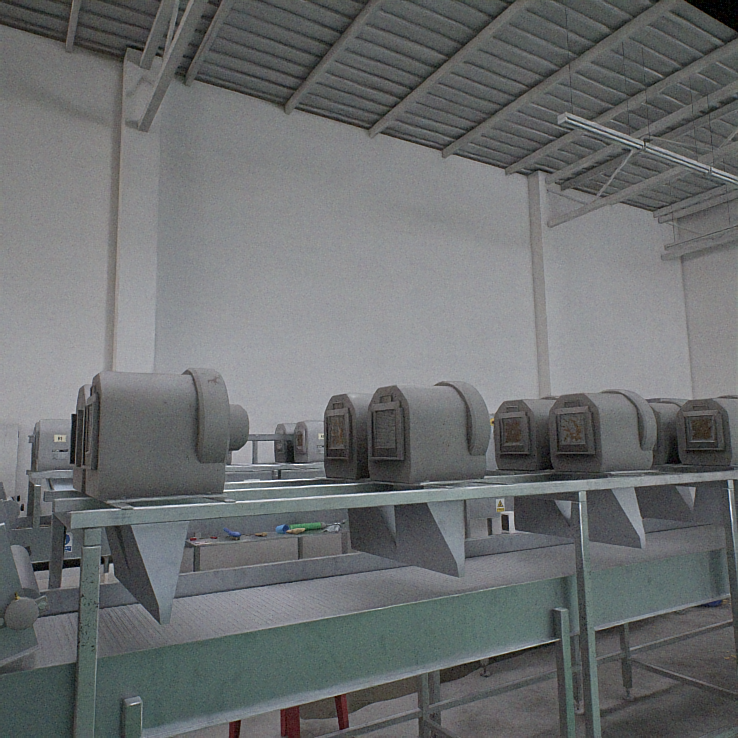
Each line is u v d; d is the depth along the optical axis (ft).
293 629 5.747
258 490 7.113
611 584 8.024
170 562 5.529
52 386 20.677
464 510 18.921
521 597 7.215
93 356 21.446
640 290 37.950
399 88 25.535
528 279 33.011
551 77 24.804
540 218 32.935
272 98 26.096
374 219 28.303
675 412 11.809
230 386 23.840
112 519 4.846
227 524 15.382
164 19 20.187
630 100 26.536
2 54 21.128
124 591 7.583
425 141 30.052
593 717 7.239
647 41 23.004
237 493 6.982
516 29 22.095
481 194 31.988
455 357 29.771
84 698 4.599
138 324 21.562
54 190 21.452
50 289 21.006
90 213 21.970
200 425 5.722
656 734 10.540
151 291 21.929
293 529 15.353
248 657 5.502
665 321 38.889
